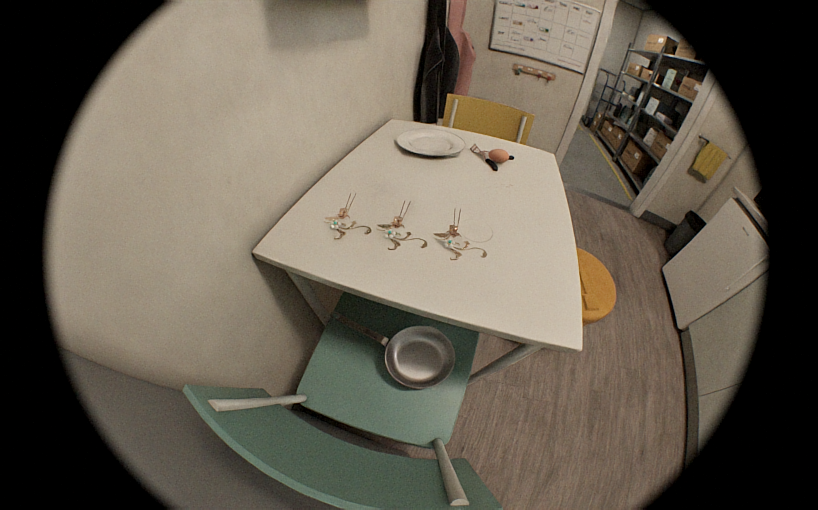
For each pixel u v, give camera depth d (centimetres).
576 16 79.9
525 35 105.3
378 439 77.4
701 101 73.8
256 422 25.0
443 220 48.2
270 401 34.2
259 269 46.8
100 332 15.3
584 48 95.3
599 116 293.8
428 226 47.0
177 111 19.5
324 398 50.2
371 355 57.9
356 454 29.2
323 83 44.1
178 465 10.6
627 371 89.0
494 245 44.4
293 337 67.0
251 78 27.7
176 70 16.2
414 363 56.5
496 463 69.7
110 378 14.0
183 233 27.4
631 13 157.9
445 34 84.3
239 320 43.6
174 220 25.3
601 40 85.1
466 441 76.8
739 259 57.9
